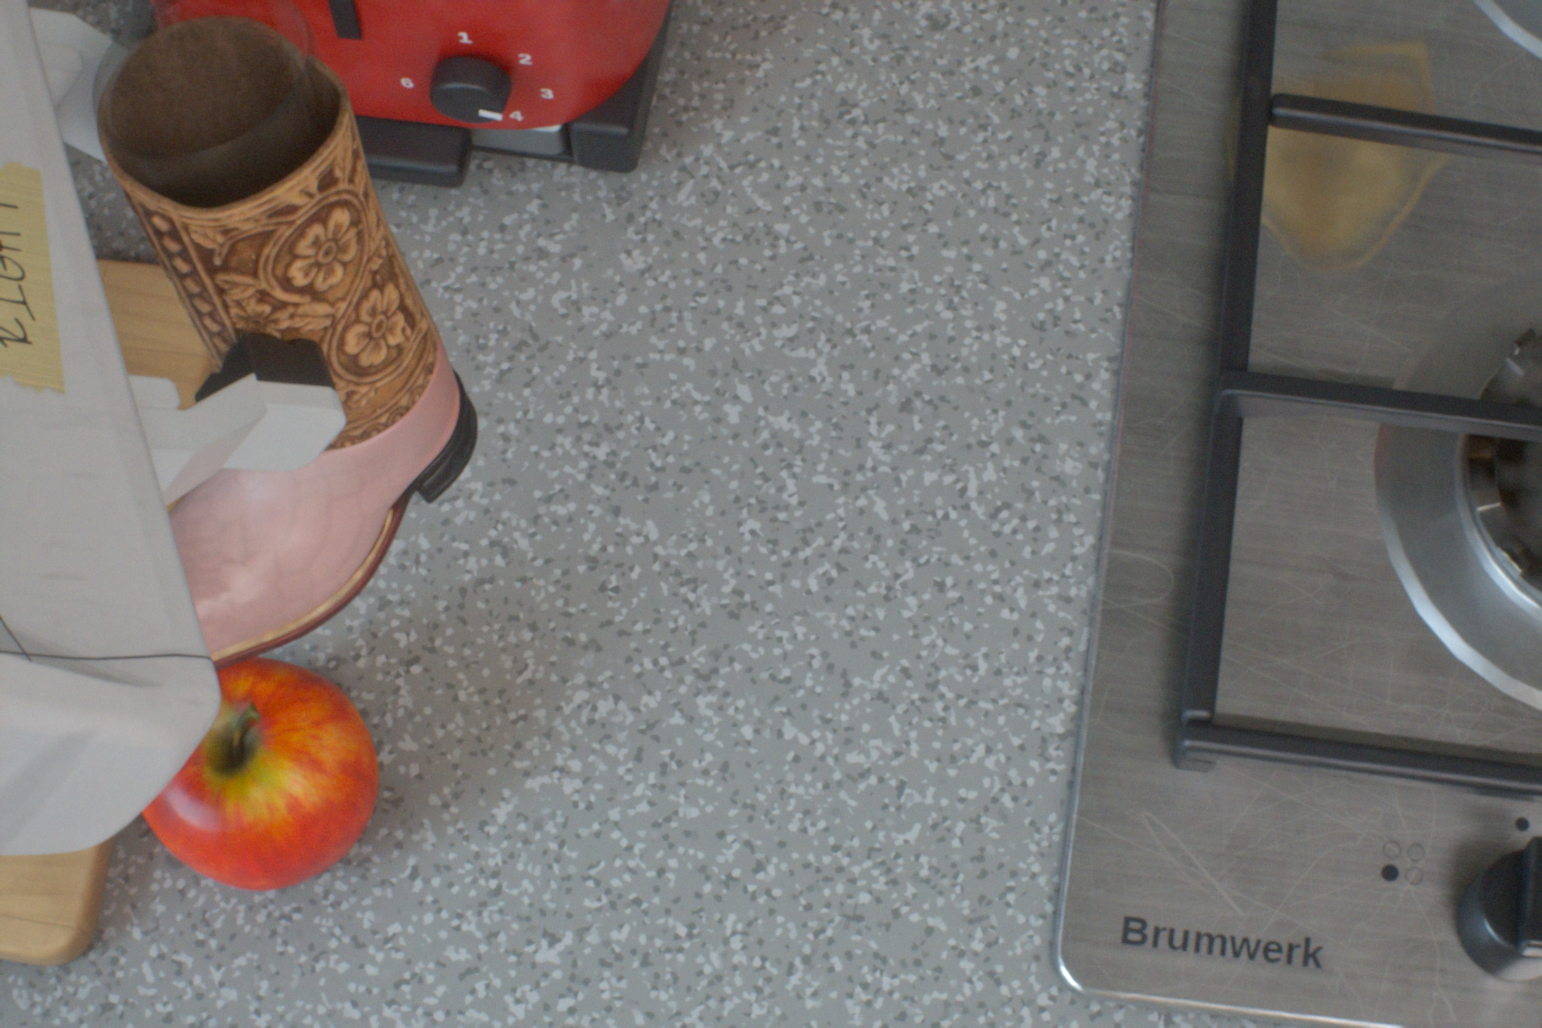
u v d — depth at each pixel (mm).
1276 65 894
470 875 798
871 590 831
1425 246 867
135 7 915
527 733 815
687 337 864
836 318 866
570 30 817
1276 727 806
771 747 812
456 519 841
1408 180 877
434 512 842
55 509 395
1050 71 900
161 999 784
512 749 813
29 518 391
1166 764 802
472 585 833
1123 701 810
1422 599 820
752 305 868
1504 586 817
